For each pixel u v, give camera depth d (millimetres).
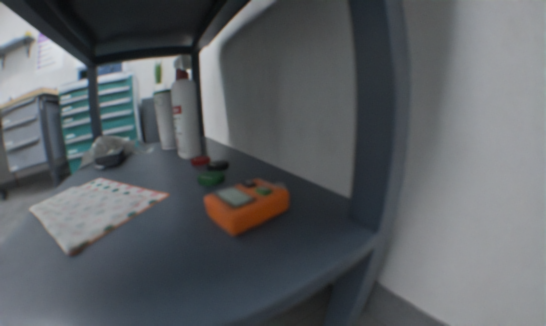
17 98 629
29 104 739
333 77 345
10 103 588
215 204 186
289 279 123
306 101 424
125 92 1298
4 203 673
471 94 149
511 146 111
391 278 293
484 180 150
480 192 156
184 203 239
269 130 584
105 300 87
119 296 95
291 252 150
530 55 57
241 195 198
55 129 1101
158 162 445
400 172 157
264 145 627
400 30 119
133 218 199
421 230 241
